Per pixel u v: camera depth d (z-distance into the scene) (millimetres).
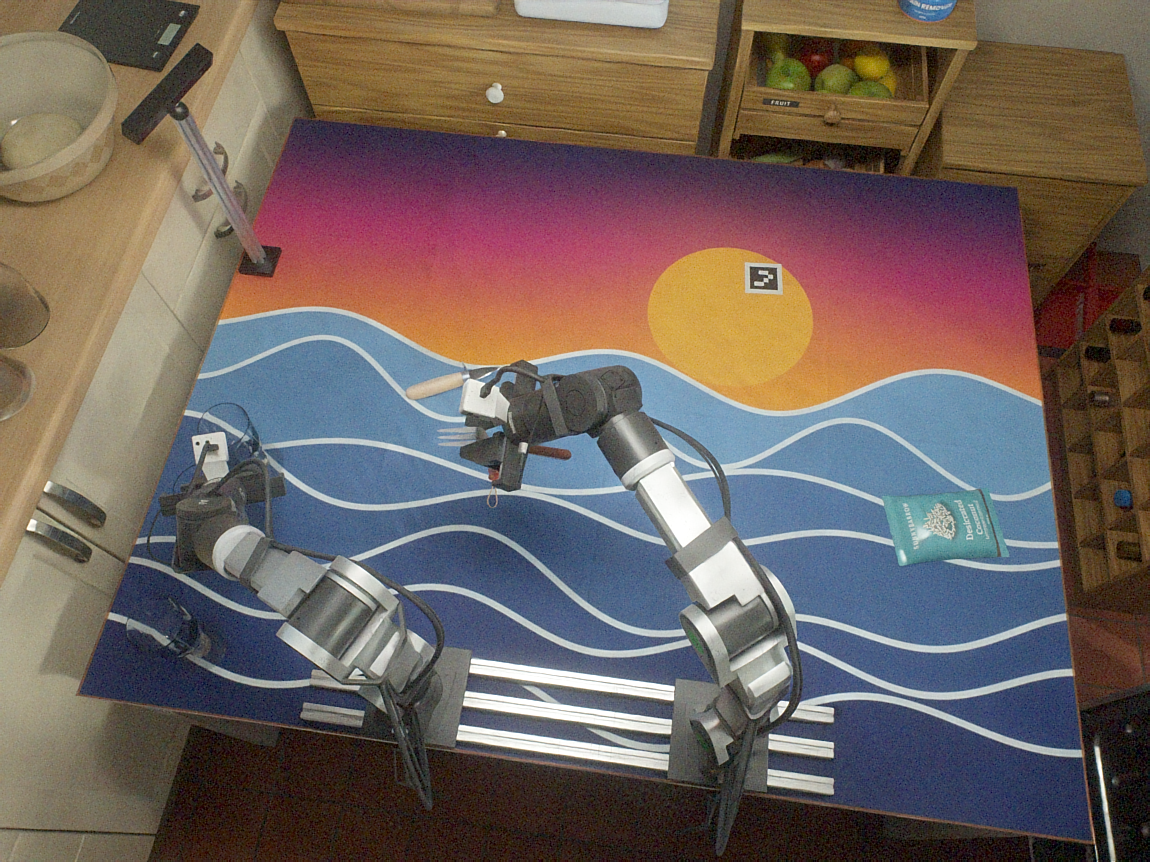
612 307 1493
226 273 1659
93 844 1436
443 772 1828
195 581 1285
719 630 795
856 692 1206
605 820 1785
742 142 2064
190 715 1439
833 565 1287
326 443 1383
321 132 1678
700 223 1572
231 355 1457
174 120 1230
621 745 1178
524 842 1768
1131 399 1826
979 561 1288
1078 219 1808
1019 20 1831
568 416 868
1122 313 1949
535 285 1515
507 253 1546
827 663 1224
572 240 1558
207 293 1597
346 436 1388
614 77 1584
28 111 1397
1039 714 1192
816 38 1800
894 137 1731
